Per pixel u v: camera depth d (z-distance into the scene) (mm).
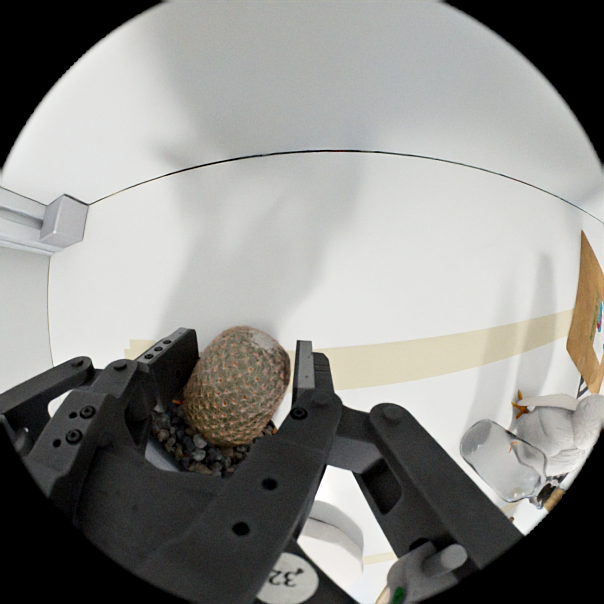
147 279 136
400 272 132
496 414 125
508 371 126
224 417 77
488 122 80
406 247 132
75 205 124
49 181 84
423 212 133
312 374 70
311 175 136
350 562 99
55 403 127
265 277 134
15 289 94
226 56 55
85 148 77
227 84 72
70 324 138
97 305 137
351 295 132
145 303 136
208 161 135
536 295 127
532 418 94
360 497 126
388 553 120
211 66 59
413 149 127
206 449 82
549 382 123
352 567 98
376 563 119
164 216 138
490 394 126
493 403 125
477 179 133
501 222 131
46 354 131
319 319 132
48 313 140
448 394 128
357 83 76
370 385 129
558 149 68
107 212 140
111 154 95
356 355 130
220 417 76
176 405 92
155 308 135
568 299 125
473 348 128
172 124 90
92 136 72
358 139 123
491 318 128
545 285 127
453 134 102
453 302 130
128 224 139
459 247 131
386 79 71
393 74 67
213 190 137
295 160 136
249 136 116
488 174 132
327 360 88
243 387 75
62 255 141
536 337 126
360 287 132
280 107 94
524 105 52
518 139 82
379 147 130
